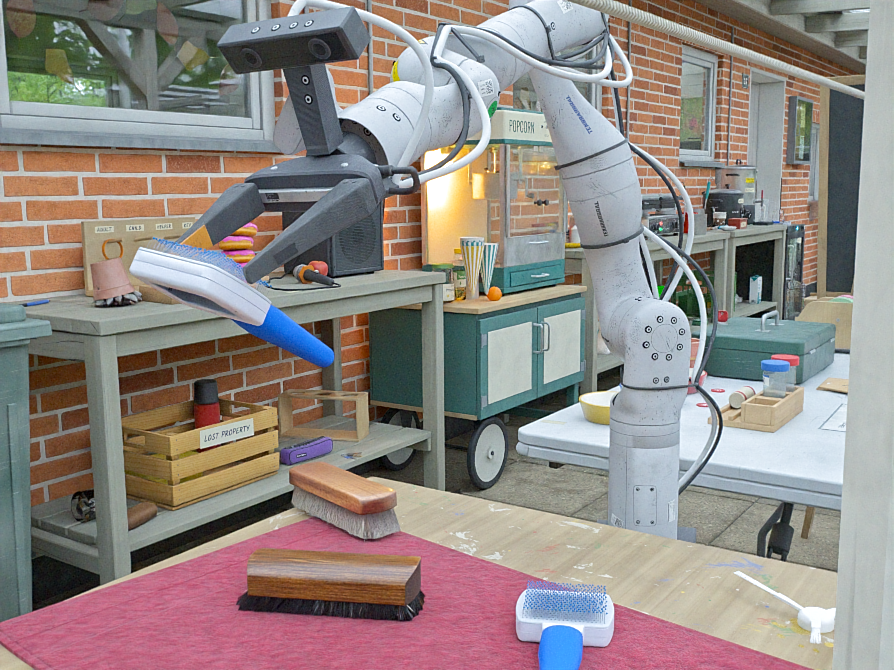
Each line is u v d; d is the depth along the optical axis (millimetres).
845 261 2850
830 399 1840
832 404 1799
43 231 2631
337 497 1084
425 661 791
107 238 2702
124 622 868
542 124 3897
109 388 2210
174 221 2893
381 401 3760
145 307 2410
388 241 3917
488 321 3492
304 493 1150
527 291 3961
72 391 2746
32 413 2649
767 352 1988
